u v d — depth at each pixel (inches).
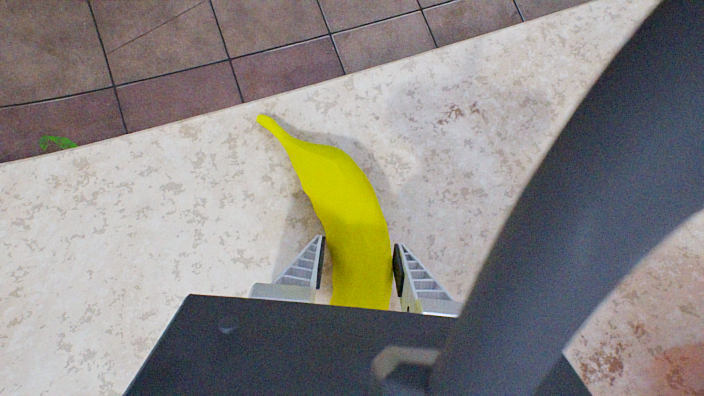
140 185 9.30
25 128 41.37
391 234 9.71
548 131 10.96
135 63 44.49
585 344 9.60
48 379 8.19
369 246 8.18
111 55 44.39
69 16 44.90
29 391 8.13
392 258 9.07
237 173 9.64
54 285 8.59
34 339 8.33
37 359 8.26
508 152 10.66
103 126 42.30
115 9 45.81
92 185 9.18
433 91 10.87
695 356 9.85
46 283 8.59
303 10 48.78
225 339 4.99
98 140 41.88
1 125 41.21
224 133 9.86
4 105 41.73
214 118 9.93
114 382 8.27
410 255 8.48
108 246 8.89
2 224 8.80
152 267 8.89
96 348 8.38
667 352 9.79
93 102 42.83
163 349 4.76
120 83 43.70
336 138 10.19
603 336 9.70
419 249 9.70
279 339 5.07
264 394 4.33
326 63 47.38
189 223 9.21
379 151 10.24
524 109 11.05
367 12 49.83
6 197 8.94
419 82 10.89
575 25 11.95
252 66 46.12
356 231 8.23
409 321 5.64
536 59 11.51
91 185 9.18
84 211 9.02
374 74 10.79
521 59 11.45
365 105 10.52
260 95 45.33
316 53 47.55
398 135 10.42
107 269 8.77
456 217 10.03
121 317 8.57
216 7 47.43
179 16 46.59
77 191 9.11
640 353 9.71
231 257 9.13
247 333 5.11
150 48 45.15
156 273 8.86
